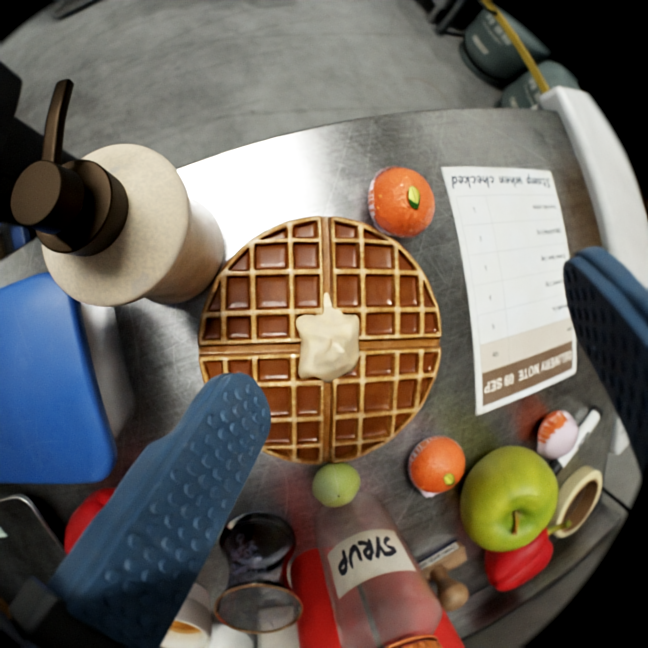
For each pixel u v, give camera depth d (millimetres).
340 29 973
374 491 278
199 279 214
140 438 264
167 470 65
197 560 61
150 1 913
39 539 252
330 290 244
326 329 229
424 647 115
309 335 231
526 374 270
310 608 212
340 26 971
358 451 254
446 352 265
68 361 167
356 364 245
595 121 238
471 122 240
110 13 910
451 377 268
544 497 188
